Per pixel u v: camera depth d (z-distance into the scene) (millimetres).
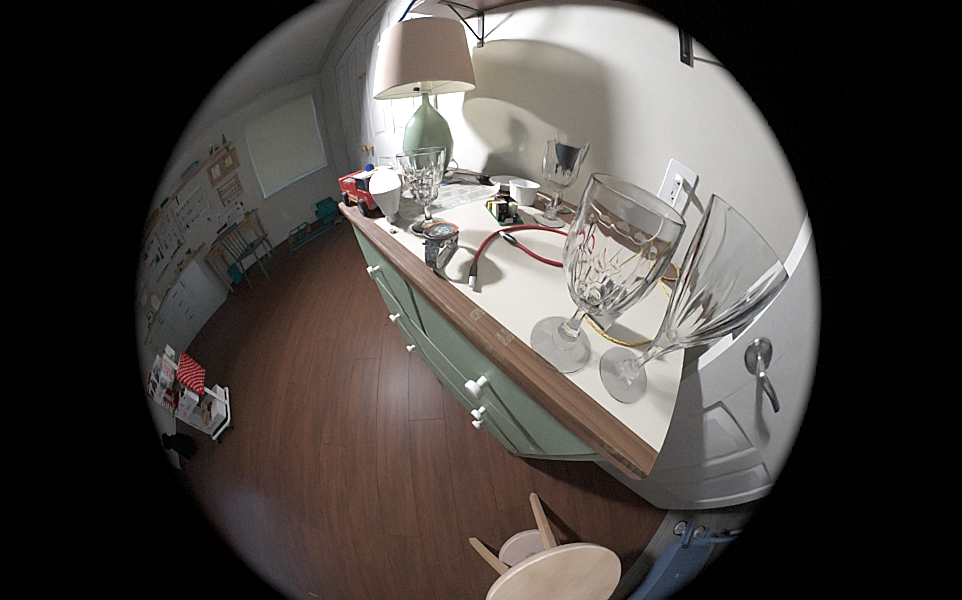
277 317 1241
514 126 437
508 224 359
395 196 314
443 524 563
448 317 236
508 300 239
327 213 2287
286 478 530
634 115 212
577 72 215
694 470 240
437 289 250
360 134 1106
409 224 360
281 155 1383
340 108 1076
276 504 382
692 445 249
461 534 532
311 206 2297
